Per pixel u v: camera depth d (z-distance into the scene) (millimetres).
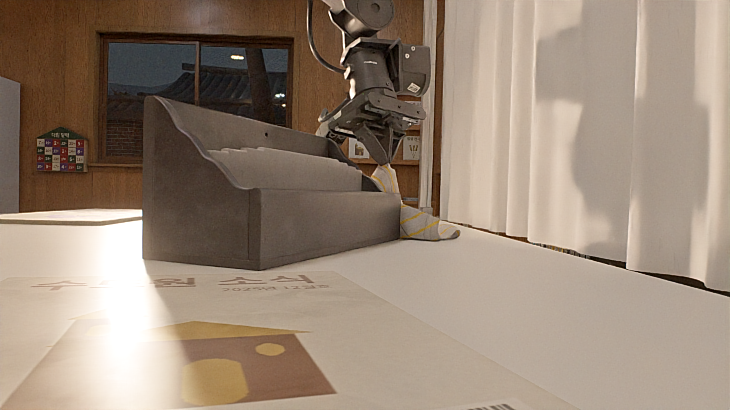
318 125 4661
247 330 188
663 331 221
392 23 4664
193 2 4567
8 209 4356
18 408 115
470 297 288
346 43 763
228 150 404
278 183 473
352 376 144
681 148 389
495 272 386
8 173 4343
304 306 230
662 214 399
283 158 479
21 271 328
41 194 4554
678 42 390
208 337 178
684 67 387
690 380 160
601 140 504
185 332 183
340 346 172
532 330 219
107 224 747
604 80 500
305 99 4647
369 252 496
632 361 179
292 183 496
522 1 742
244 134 503
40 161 4469
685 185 387
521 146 745
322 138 659
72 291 247
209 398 125
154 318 201
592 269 415
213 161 374
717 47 335
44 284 262
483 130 923
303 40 4628
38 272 327
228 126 480
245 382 137
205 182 376
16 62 4503
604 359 181
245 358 157
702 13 373
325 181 562
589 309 263
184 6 4564
